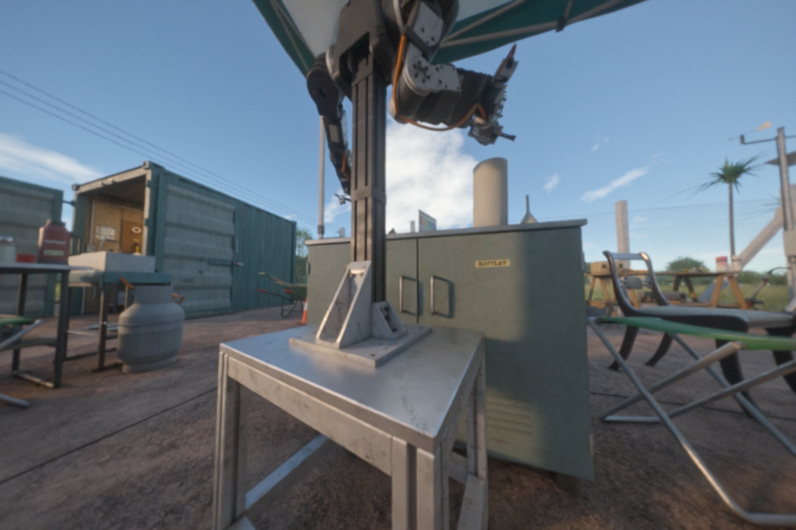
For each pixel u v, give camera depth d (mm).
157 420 837
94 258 1370
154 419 843
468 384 295
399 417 173
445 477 174
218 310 3572
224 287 3684
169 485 568
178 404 941
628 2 967
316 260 797
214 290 3554
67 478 588
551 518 489
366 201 431
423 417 173
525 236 581
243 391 386
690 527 471
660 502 525
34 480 581
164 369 1335
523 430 560
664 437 748
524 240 581
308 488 560
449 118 413
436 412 180
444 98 361
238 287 4088
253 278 4421
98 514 496
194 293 3296
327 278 777
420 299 664
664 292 3028
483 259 612
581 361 528
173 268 3068
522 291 577
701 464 541
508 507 513
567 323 541
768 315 943
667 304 1336
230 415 367
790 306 1788
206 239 3459
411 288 675
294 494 544
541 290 563
